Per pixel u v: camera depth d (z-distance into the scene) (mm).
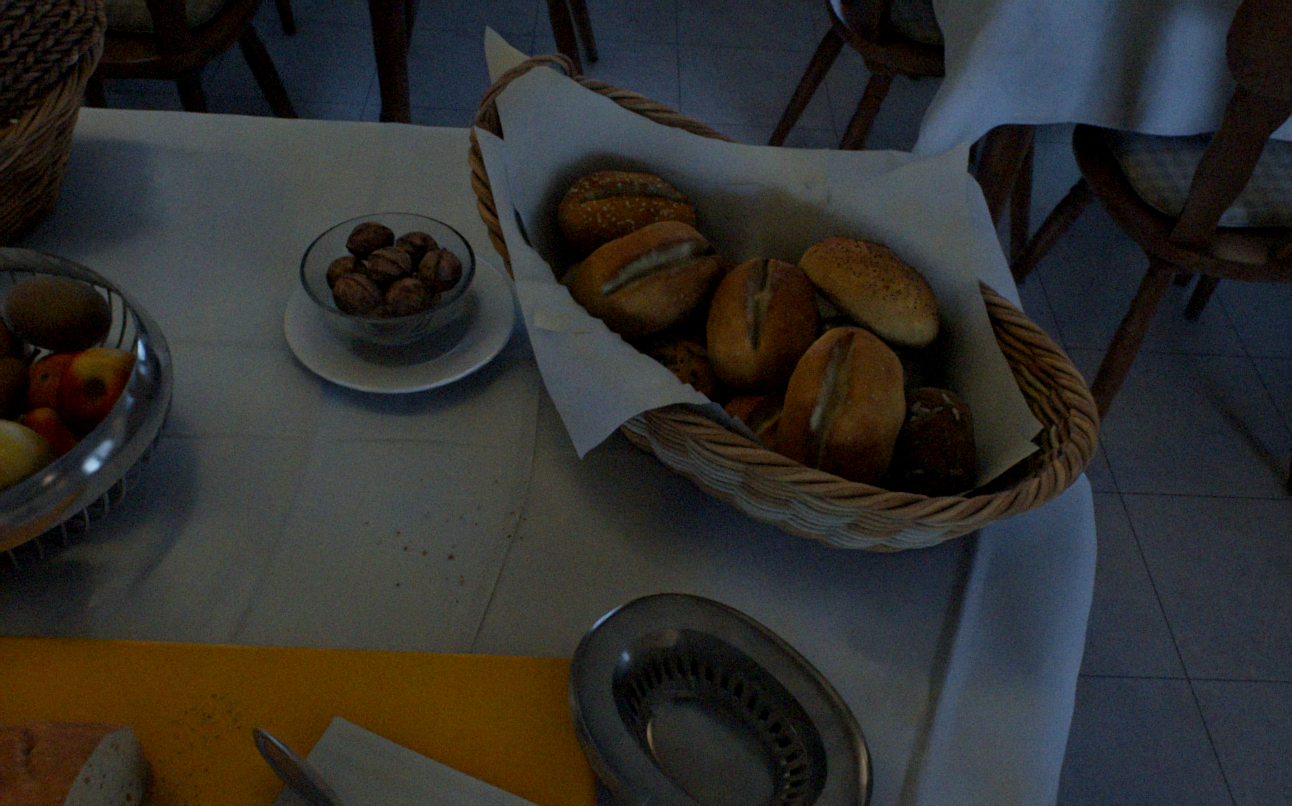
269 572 743
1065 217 1872
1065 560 794
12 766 540
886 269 812
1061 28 1542
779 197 901
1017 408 781
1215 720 1570
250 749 638
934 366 854
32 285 776
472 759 643
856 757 625
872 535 726
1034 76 1585
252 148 1063
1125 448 1915
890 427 732
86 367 731
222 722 648
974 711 708
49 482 668
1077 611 770
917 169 876
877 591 765
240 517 772
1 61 858
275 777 628
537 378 880
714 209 932
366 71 2567
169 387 753
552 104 886
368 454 817
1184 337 2121
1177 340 2114
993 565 787
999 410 797
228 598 728
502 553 765
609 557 770
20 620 707
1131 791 1489
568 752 649
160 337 773
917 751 686
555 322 753
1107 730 1548
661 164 927
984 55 1562
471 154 840
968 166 2463
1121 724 1556
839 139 2502
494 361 889
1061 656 742
